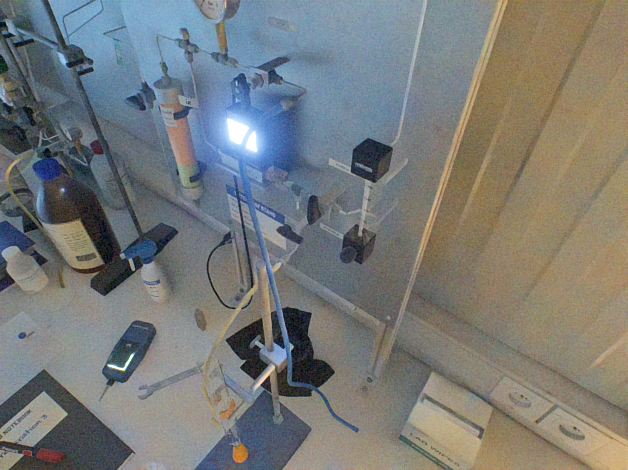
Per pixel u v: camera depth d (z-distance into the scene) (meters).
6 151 1.466
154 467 0.676
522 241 0.597
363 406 0.839
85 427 0.787
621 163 0.460
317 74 0.482
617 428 0.638
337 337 0.952
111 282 1.022
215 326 0.967
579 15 0.408
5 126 1.415
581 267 0.563
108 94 1.165
